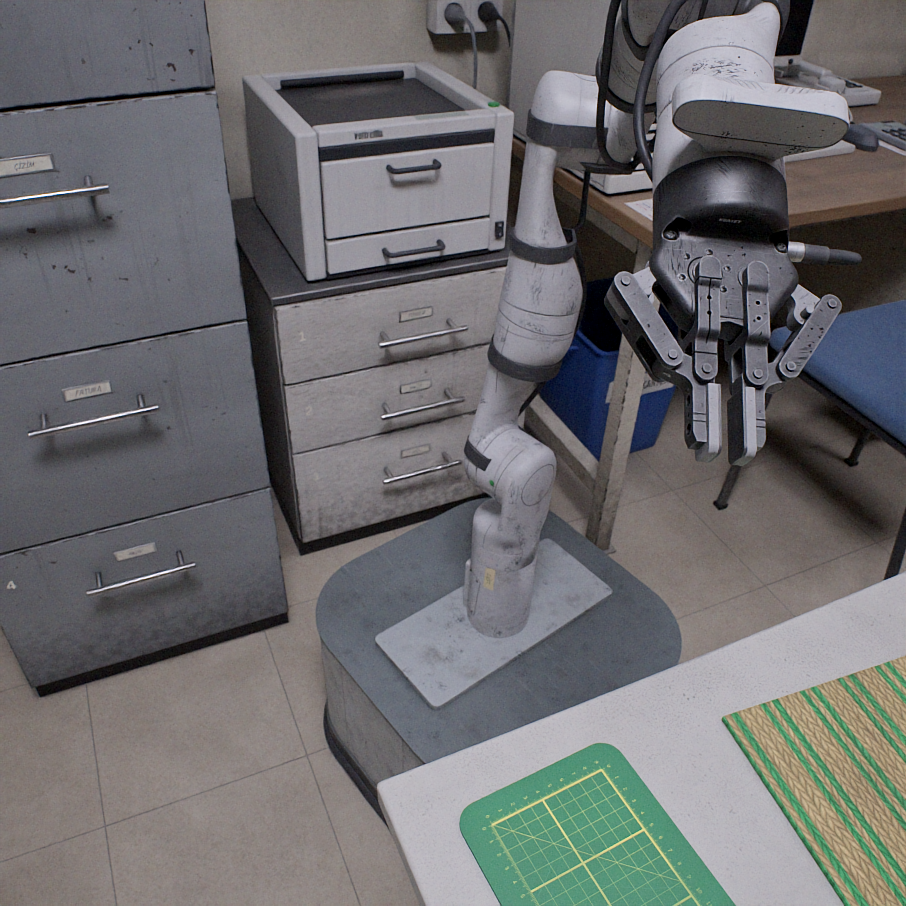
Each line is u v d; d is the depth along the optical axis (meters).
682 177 0.443
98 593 1.256
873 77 2.158
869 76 2.170
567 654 1.182
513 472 0.992
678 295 0.438
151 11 0.871
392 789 0.566
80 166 0.933
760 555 1.775
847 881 0.517
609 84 0.662
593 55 1.296
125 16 0.863
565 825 0.545
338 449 1.561
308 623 1.588
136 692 1.450
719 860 0.532
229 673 1.490
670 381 0.439
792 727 0.608
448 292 1.455
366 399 1.519
